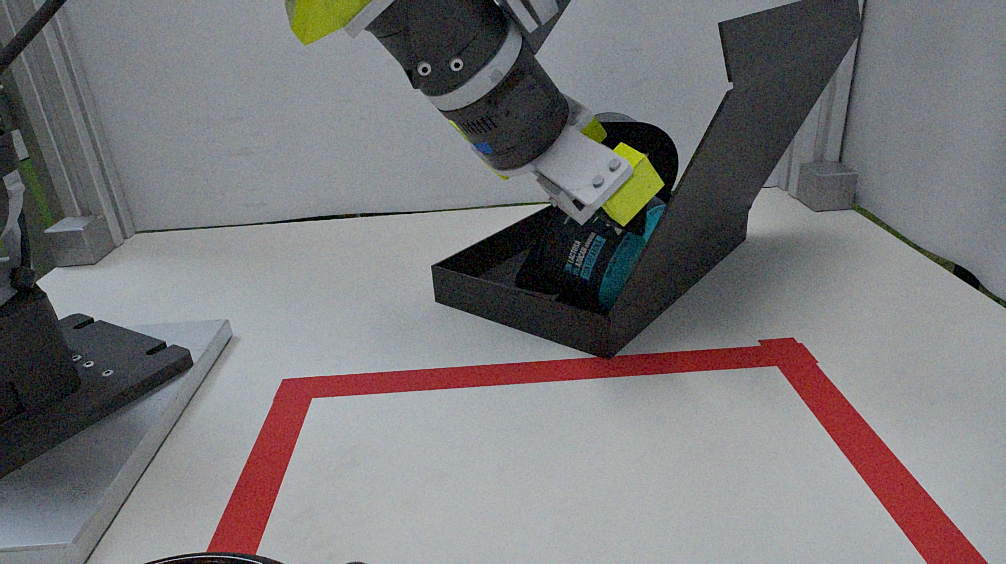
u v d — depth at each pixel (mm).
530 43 340
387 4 282
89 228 611
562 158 341
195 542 303
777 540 283
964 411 351
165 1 600
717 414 362
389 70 634
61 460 339
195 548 300
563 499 312
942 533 281
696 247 482
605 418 365
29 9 558
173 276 580
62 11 592
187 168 666
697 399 375
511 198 695
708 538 287
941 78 499
